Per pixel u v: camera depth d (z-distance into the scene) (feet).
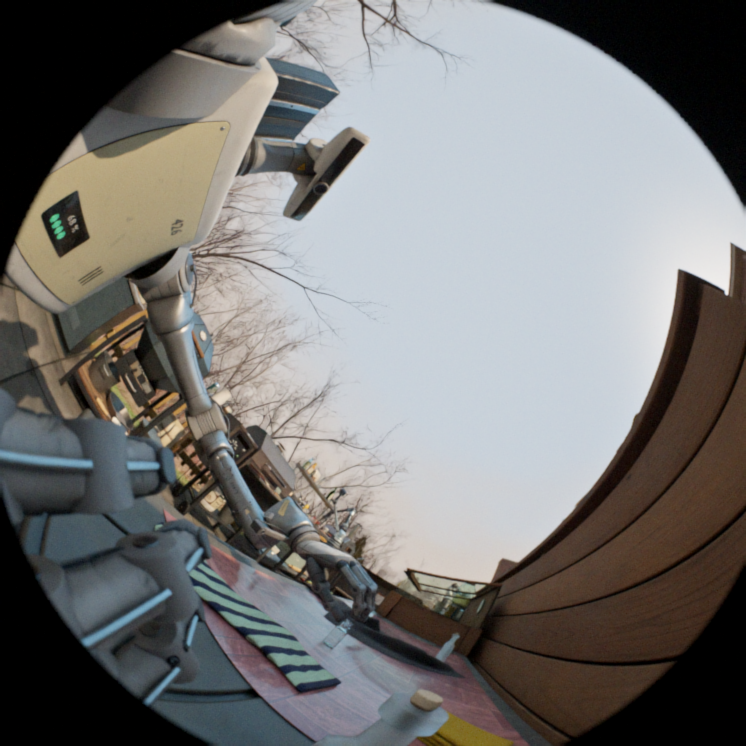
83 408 1.644
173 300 0.903
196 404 1.336
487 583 2.632
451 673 0.714
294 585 1.302
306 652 0.403
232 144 0.301
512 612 1.860
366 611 0.737
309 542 1.073
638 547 0.515
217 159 0.320
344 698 0.217
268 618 0.487
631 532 0.657
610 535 0.887
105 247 0.236
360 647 0.758
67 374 1.118
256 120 0.264
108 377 2.144
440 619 2.315
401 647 0.929
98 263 0.253
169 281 0.794
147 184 0.201
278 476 6.283
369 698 0.253
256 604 0.574
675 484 0.425
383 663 0.635
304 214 1.006
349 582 0.813
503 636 1.512
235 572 0.714
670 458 0.536
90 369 1.780
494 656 1.243
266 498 5.971
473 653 1.894
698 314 0.351
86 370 1.675
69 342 1.225
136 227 0.304
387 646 0.942
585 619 0.538
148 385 2.921
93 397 1.729
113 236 0.237
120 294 2.127
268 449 6.064
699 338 0.354
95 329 1.783
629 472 0.973
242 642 0.271
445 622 2.249
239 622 0.339
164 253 0.608
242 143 0.322
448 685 0.496
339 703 0.183
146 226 0.343
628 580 0.431
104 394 2.253
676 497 0.381
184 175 0.286
